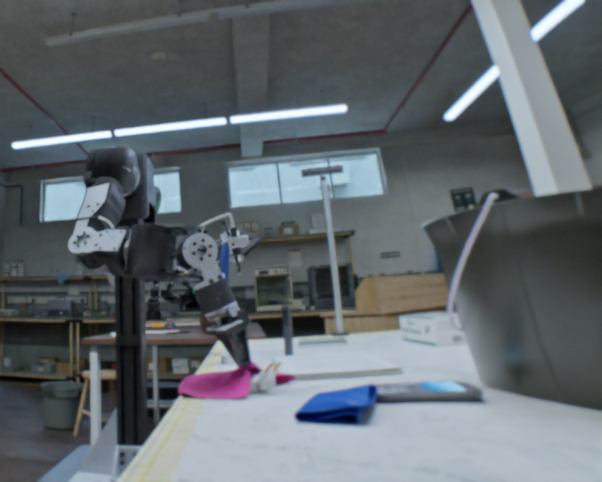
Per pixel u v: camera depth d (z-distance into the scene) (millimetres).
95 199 918
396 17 3121
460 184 4940
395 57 3675
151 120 5072
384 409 472
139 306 1035
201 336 1953
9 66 3887
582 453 317
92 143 5745
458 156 5033
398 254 4951
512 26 1252
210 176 5891
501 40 1265
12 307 6140
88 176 968
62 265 6113
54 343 5833
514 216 473
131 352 1009
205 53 3726
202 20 2897
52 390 3042
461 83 4077
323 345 1238
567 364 434
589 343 423
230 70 3995
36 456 2396
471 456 312
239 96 4142
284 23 3284
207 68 3966
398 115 4883
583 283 428
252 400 595
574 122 4072
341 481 288
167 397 3326
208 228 5709
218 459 360
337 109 4210
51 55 3737
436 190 5011
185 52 3714
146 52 3715
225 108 4772
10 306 6153
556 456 310
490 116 4846
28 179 6600
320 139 5344
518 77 1208
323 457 341
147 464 357
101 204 898
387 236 5048
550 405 436
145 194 1071
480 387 529
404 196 5111
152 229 769
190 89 4356
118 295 1055
